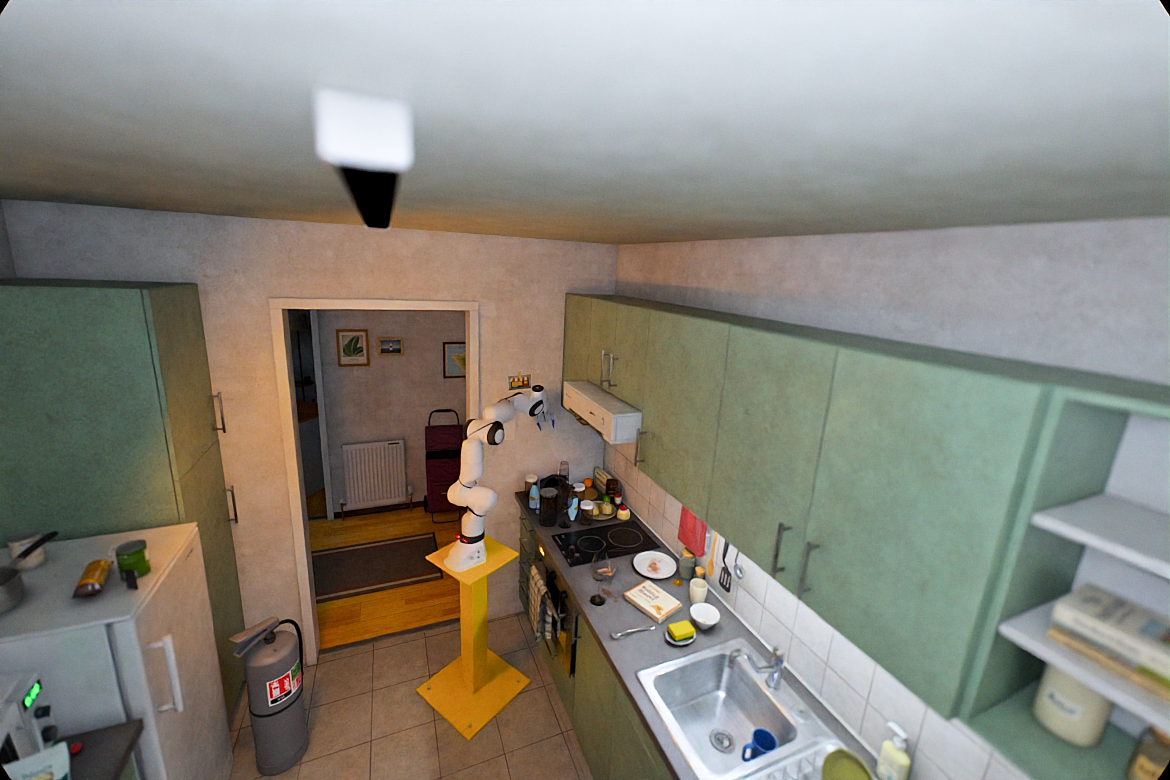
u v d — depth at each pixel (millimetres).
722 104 429
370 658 2781
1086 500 892
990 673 923
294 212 1758
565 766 2234
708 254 2083
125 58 398
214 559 2153
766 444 1365
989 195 758
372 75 405
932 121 440
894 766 1320
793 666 1720
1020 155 532
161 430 1775
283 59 382
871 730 1442
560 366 2918
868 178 688
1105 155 513
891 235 1324
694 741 1615
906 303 1295
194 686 1771
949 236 1187
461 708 2485
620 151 622
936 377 927
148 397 1736
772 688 1637
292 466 2427
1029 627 875
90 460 1713
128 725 1406
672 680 1712
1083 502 882
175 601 1650
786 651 1748
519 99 446
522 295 2719
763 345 1358
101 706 1405
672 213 1233
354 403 4092
